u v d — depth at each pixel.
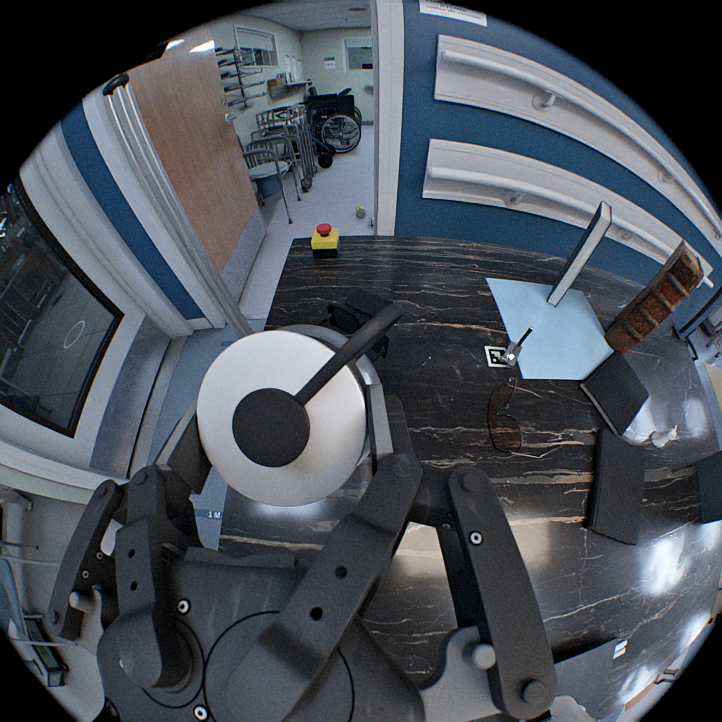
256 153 1.361
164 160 0.671
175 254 0.974
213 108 0.801
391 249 0.636
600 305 0.547
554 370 0.466
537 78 0.244
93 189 0.541
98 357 0.939
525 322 0.518
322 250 0.604
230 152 1.132
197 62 0.437
